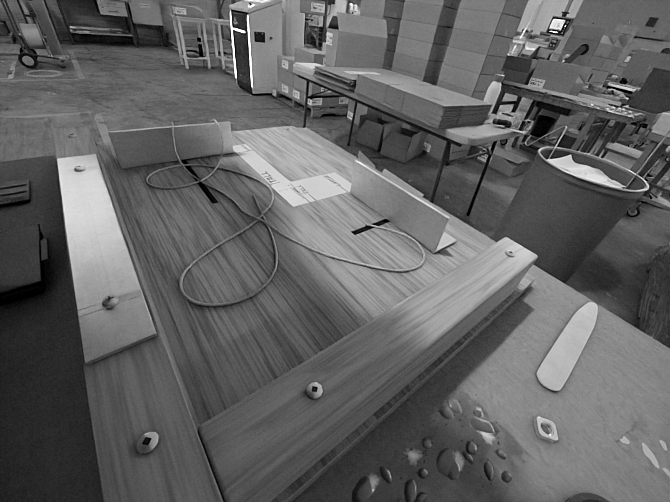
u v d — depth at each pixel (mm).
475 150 3400
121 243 235
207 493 127
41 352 239
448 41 2992
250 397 161
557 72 3030
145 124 2978
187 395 195
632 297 1835
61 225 361
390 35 3178
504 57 2675
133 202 388
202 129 491
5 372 224
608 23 7170
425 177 2857
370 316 293
